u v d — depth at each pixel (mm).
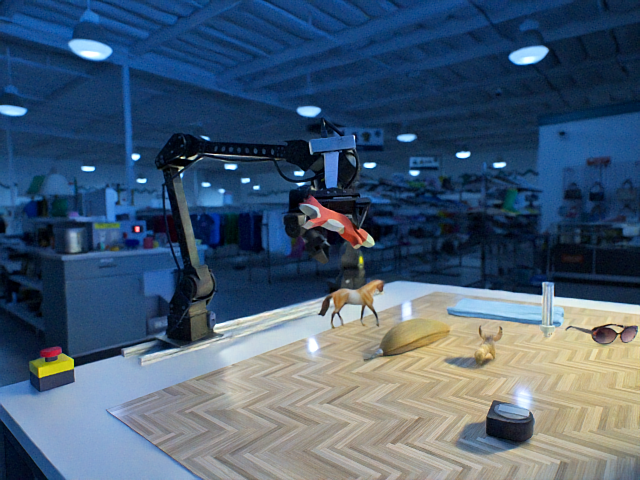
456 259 9955
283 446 634
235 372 942
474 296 1776
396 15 7557
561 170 8042
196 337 1123
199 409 762
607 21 7425
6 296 4970
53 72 11266
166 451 626
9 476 853
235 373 936
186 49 9632
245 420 718
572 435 653
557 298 1716
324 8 7475
